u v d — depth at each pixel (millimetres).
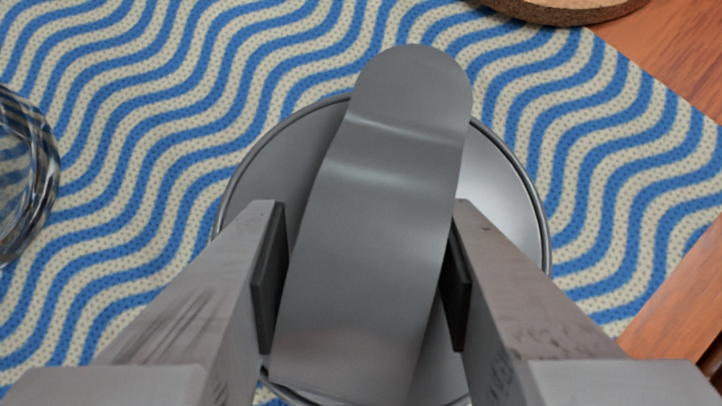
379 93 120
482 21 172
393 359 98
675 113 162
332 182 103
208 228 159
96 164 165
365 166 106
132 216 161
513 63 168
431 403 126
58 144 167
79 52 175
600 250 152
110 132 168
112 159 165
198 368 61
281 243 112
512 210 135
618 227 154
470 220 106
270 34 174
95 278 156
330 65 170
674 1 171
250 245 96
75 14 178
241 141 165
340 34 173
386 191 103
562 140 161
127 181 163
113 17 178
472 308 89
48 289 156
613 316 148
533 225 135
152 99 170
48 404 55
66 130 168
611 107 163
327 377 103
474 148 140
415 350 97
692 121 161
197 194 161
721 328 146
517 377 61
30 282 157
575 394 56
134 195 162
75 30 177
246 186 140
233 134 166
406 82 121
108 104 170
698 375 59
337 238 99
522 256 92
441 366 126
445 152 113
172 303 78
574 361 61
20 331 154
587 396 56
